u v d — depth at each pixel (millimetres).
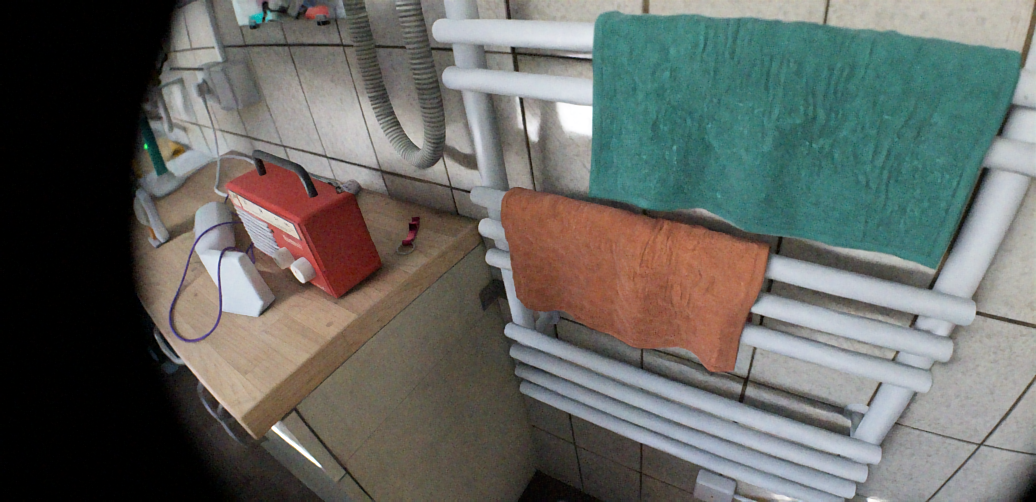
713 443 543
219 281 431
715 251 372
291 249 491
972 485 515
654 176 348
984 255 297
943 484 538
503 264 519
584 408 638
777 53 268
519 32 346
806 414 574
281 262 487
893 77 245
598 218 412
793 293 482
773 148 295
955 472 518
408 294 545
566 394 619
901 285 332
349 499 524
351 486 503
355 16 470
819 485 493
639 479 885
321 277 482
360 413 502
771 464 516
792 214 319
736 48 277
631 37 304
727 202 343
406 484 600
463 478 739
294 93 696
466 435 725
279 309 485
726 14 363
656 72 306
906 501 585
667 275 403
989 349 412
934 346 336
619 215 410
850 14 323
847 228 307
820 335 496
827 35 254
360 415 502
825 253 440
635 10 394
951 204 267
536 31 340
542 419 920
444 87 541
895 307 332
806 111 277
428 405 620
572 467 996
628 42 305
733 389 609
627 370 537
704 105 308
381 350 519
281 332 454
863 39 248
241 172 815
